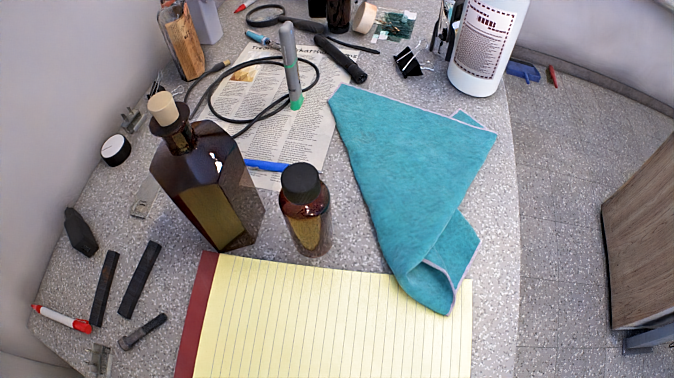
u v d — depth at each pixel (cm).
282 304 31.8
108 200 39.3
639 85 174.2
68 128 35.6
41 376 25.6
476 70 43.4
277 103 46.4
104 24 36.8
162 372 28.0
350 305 31.7
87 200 39.3
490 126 44.9
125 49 43.2
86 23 33.3
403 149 41.7
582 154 156.0
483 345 29.5
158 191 39.6
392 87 49.0
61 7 27.7
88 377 26.4
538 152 156.3
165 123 21.6
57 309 30.4
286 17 58.7
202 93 49.6
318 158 42.0
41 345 30.9
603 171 149.7
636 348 96.8
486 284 33.0
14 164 26.8
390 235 34.9
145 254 34.2
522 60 199.8
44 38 26.8
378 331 30.2
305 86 49.3
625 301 98.7
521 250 128.4
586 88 188.1
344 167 41.3
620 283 105.8
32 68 26.5
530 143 159.5
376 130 43.9
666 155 86.5
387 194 37.2
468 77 45.2
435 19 60.8
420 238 33.3
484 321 30.9
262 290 32.5
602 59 173.4
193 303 31.5
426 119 45.2
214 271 33.5
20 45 23.3
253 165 40.5
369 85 49.3
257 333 30.2
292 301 32.0
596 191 142.9
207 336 29.8
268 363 28.6
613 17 143.8
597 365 97.3
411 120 45.1
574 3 150.0
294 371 28.2
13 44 22.1
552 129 165.3
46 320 29.4
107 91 42.0
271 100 47.8
